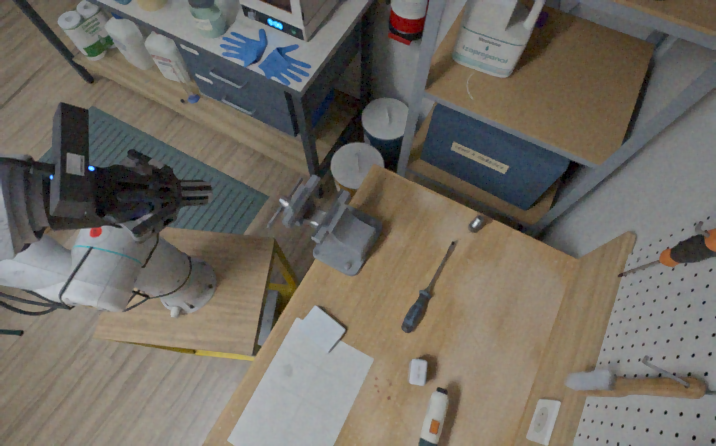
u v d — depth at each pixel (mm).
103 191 458
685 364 500
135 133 2209
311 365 907
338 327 924
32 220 417
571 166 1615
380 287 978
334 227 907
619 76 1135
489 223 1045
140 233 449
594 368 720
